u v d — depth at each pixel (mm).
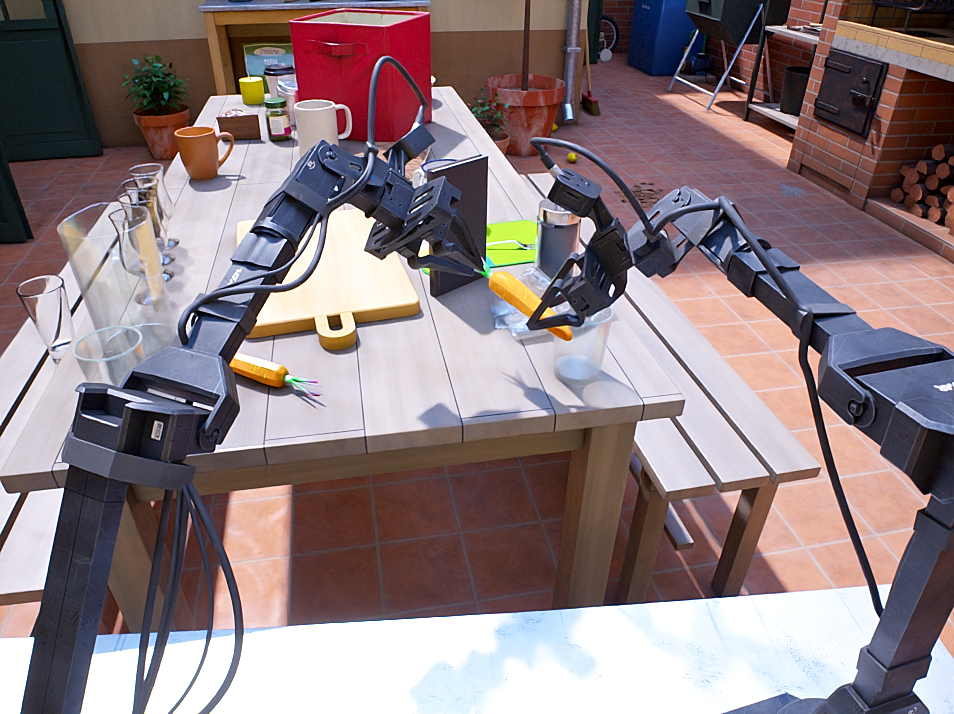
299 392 851
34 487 735
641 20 6253
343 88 1685
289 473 872
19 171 3857
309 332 970
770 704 695
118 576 885
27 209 3363
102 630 1162
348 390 855
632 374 891
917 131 3245
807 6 4791
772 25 4893
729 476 1162
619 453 935
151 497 851
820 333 507
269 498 1726
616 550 1596
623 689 719
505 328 984
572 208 703
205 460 759
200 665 504
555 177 707
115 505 498
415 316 1011
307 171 661
